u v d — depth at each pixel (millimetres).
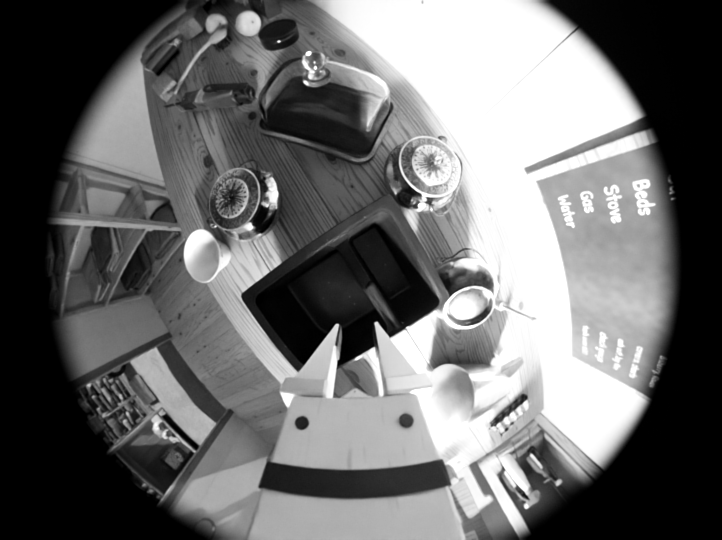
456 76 184
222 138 261
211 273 249
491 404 218
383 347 119
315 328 297
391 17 163
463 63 157
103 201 470
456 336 322
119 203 581
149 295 1108
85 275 520
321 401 67
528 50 81
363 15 190
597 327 157
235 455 960
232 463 876
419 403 64
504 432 340
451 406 239
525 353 342
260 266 291
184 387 1254
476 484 655
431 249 302
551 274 240
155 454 896
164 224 740
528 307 327
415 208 237
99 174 352
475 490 618
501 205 288
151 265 970
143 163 563
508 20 70
